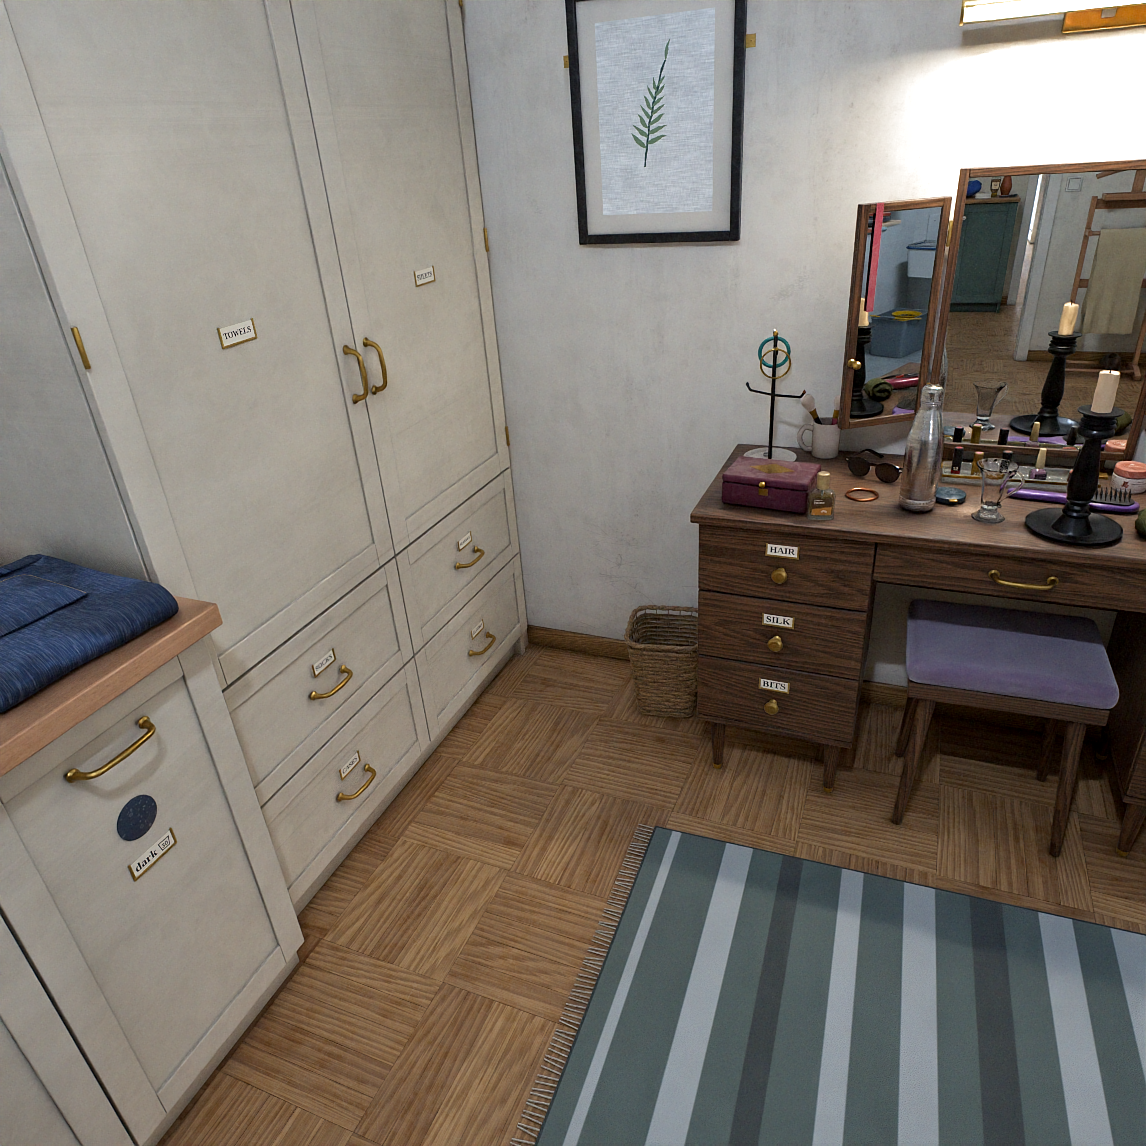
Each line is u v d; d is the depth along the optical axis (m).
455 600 2.170
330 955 1.707
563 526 2.467
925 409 1.585
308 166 1.474
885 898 1.734
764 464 1.775
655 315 2.063
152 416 1.248
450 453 2.063
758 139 1.795
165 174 1.215
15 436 1.256
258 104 1.359
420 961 1.681
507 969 1.651
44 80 1.039
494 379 2.213
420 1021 1.564
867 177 1.749
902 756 2.125
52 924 1.106
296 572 1.591
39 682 1.048
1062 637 1.742
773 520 1.687
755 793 2.042
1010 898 1.721
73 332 1.105
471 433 2.148
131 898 1.229
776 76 1.728
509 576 2.454
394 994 1.618
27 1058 1.099
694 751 2.195
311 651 1.663
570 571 2.535
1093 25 1.486
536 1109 1.408
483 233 2.063
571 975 1.630
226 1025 1.448
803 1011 1.525
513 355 2.267
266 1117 1.425
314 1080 1.477
